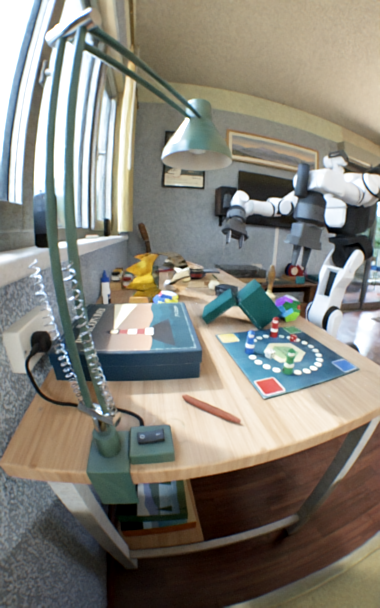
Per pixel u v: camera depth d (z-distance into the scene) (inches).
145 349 14.60
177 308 22.81
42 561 6.70
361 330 93.17
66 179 5.02
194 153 16.54
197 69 61.98
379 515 19.94
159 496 19.70
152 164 77.55
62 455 8.28
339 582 5.09
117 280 38.03
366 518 20.26
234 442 10.11
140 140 73.70
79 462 8.13
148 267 36.03
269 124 80.88
